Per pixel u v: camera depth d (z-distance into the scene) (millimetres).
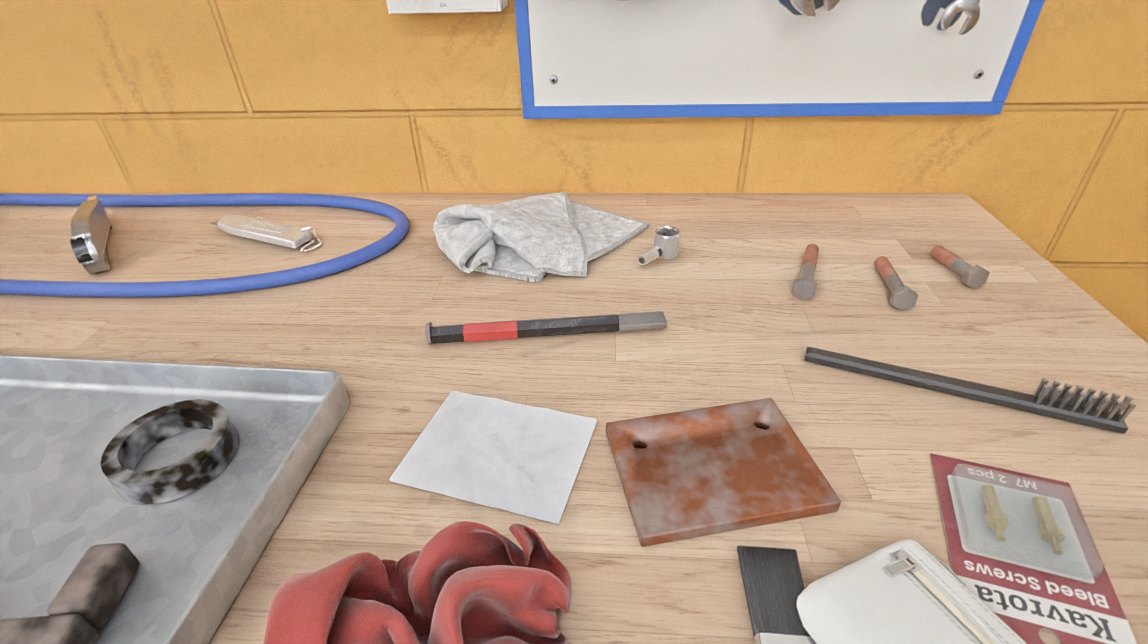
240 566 305
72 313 536
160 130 722
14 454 390
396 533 335
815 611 272
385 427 405
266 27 643
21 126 731
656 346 470
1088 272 749
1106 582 297
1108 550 314
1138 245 723
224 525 339
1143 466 359
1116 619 282
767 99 635
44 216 718
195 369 421
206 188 764
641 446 383
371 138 709
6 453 391
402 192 748
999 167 678
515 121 685
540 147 701
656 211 679
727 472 352
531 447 383
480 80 661
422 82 666
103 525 342
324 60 659
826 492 338
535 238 559
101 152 744
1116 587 297
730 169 701
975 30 583
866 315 497
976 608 275
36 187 781
